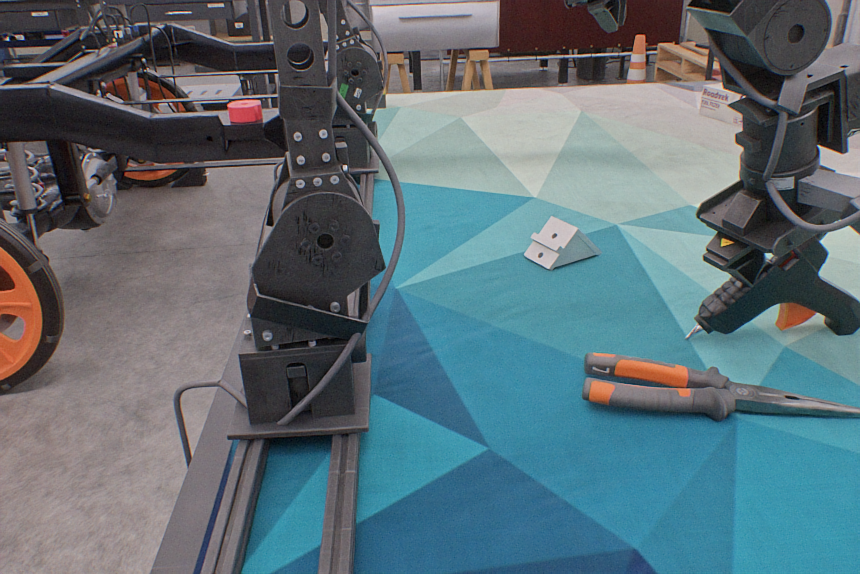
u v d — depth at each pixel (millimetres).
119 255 2936
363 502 541
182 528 527
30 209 2192
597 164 1258
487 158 1309
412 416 633
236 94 4719
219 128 2020
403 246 966
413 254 941
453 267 902
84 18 4336
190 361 2198
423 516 526
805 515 515
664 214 1039
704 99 1522
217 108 5284
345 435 585
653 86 1811
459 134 1462
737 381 665
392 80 6019
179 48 3185
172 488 1700
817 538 496
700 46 4698
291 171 524
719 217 672
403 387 673
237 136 1915
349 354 560
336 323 549
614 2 1123
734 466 563
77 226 2740
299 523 524
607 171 1222
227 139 1917
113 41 2570
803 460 567
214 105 5259
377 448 596
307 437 611
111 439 1872
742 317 708
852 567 474
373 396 662
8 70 2874
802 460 567
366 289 585
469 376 686
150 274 2764
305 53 3231
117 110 1983
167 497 1674
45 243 3075
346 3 1129
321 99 509
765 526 507
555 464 572
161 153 2043
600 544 498
